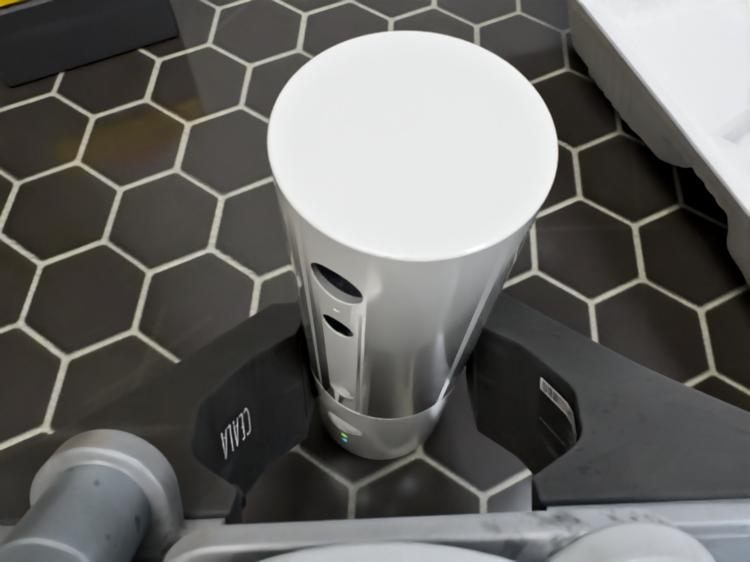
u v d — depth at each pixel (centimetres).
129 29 23.6
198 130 22.8
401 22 25.7
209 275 20.1
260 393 12.4
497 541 5.3
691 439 8.5
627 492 7.5
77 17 22.3
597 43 21.5
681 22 25.9
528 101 8.2
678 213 21.7
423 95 8.2
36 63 23.0
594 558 5.0
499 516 5.6
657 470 7.9
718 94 24.0
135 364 18.6
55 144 22.3
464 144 7.8
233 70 24.2
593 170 22.5
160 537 7.3
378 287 7.8
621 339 19.4
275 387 12.8
